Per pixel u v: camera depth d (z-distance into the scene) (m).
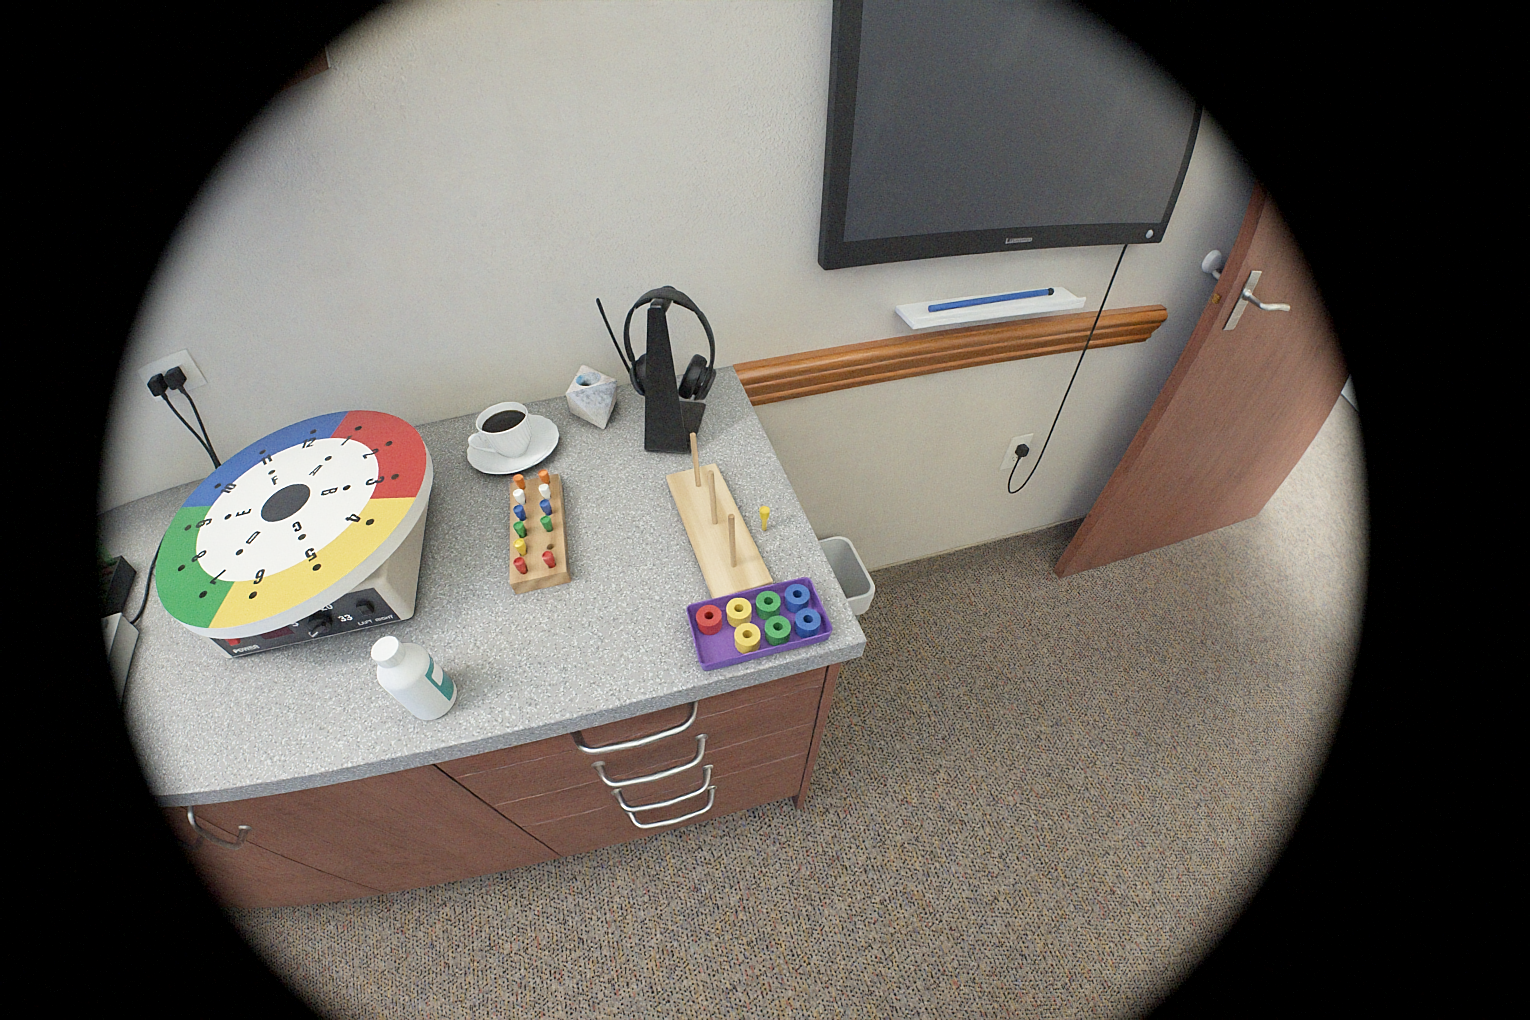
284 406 0.858
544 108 0.670
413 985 1.095
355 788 0.688
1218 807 1.276
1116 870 1.211
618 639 0.659
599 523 0.785
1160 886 1.171
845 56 0.664
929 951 1.136
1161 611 1.689
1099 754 1.405
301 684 0.625
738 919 1.201
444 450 0.906
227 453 0.882
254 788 0.550
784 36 0.673
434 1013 1.058
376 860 0.922
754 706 0.804
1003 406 1.327
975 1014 1.043
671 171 0.773
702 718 0.787
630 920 1.203
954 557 1.775
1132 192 0.906
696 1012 1.078
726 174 0.795
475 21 0.571
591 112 0.689
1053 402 1.364
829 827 1.328
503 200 0.741
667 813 1.094
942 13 0.640
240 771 0.550
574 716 0.599
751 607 0.681
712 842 1.315
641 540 0.761
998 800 1.348
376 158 0.652
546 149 0.708
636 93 0.686
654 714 0.737
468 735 0.584
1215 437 1.414
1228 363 1.187
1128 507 1.559
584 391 0.885
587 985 1.113
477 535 0.777
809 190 0.842
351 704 0.608
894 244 0.889
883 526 1.565
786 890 1.238
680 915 1.209
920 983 1.095
